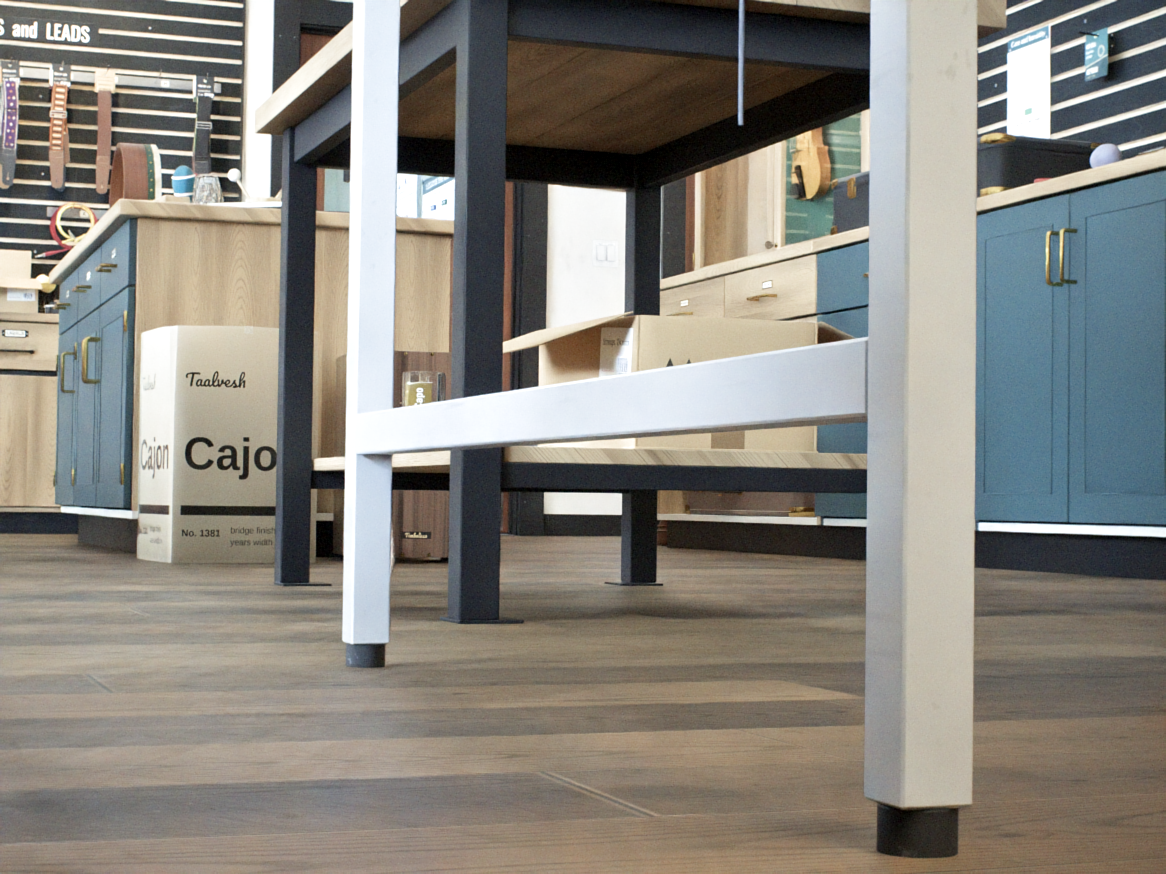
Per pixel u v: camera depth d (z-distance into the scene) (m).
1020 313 4.474
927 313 0.829
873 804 0.970
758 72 2.858
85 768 1.058
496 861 0.803
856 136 6.245
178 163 7.888
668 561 4.946
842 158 6.330
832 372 0.886
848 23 2.549
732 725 1.308
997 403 4.554
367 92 1.731
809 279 5.462
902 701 0.821
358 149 1.732
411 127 3.317
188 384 4.337
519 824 0.896
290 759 1.108
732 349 2.541
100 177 7.706
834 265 5.325
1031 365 4.427
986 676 1.710
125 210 4.694
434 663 1.772
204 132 7.809
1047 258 4.307
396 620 2.392
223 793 0.977
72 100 7.752
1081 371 4.247
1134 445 4.065
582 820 0.910
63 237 7.727
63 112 7.618
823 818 0.924
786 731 1.277
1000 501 4.533
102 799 0.951
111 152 7.799
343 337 4.898
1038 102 5.301
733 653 1.937
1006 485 4.511
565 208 8.467
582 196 8.495
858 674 1.715
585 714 1.364
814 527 5.551
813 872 0.788
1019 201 4.473
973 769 1.103
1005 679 1.682
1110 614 2.733
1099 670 1.786
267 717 1.317
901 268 0.830
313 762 1.096
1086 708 1.446
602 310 8.513
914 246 0.828
